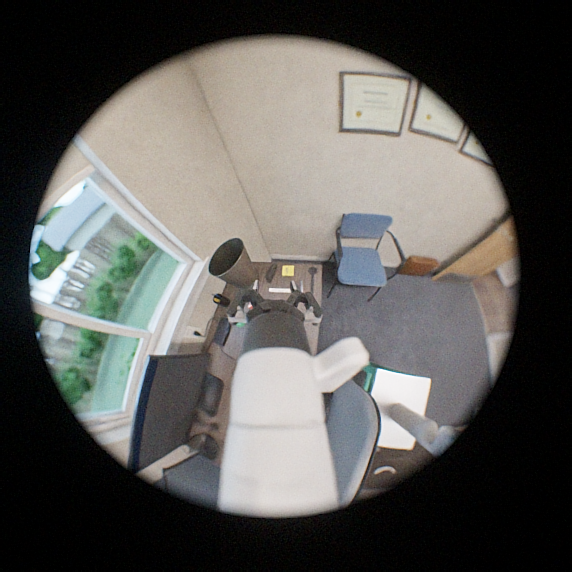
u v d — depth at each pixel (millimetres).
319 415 51
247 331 115
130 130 160
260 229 1349
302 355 84
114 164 173
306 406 52
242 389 63
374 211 815
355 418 228
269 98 347
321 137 495
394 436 212
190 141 395
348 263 1018
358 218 826
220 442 348
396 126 292
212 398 480
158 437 188
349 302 1256
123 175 214
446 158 268
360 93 229
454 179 321
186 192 475
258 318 120
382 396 333
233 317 154
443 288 949
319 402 59
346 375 77
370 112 291
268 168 741
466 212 408
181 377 360
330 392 589
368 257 995
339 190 768
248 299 202
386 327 1011
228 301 765
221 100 352
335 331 1145
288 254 1672
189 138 383
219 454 306
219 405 465
